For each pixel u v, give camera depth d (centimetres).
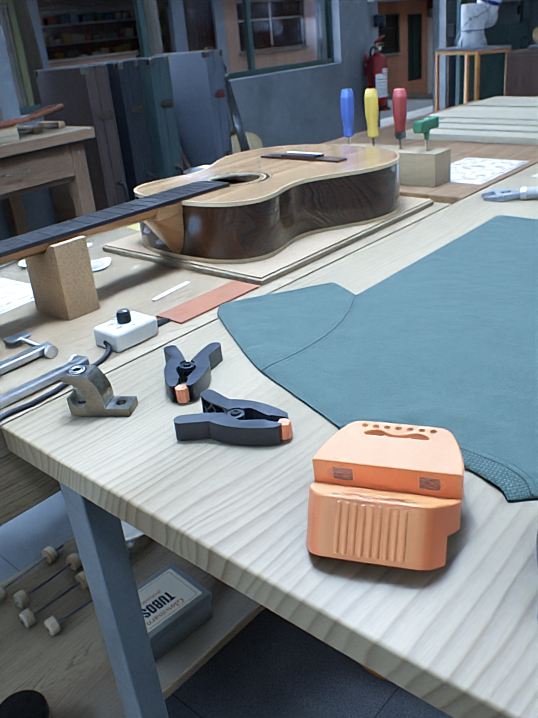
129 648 79.9
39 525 188.2
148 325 83.7
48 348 81.0
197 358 73.8
